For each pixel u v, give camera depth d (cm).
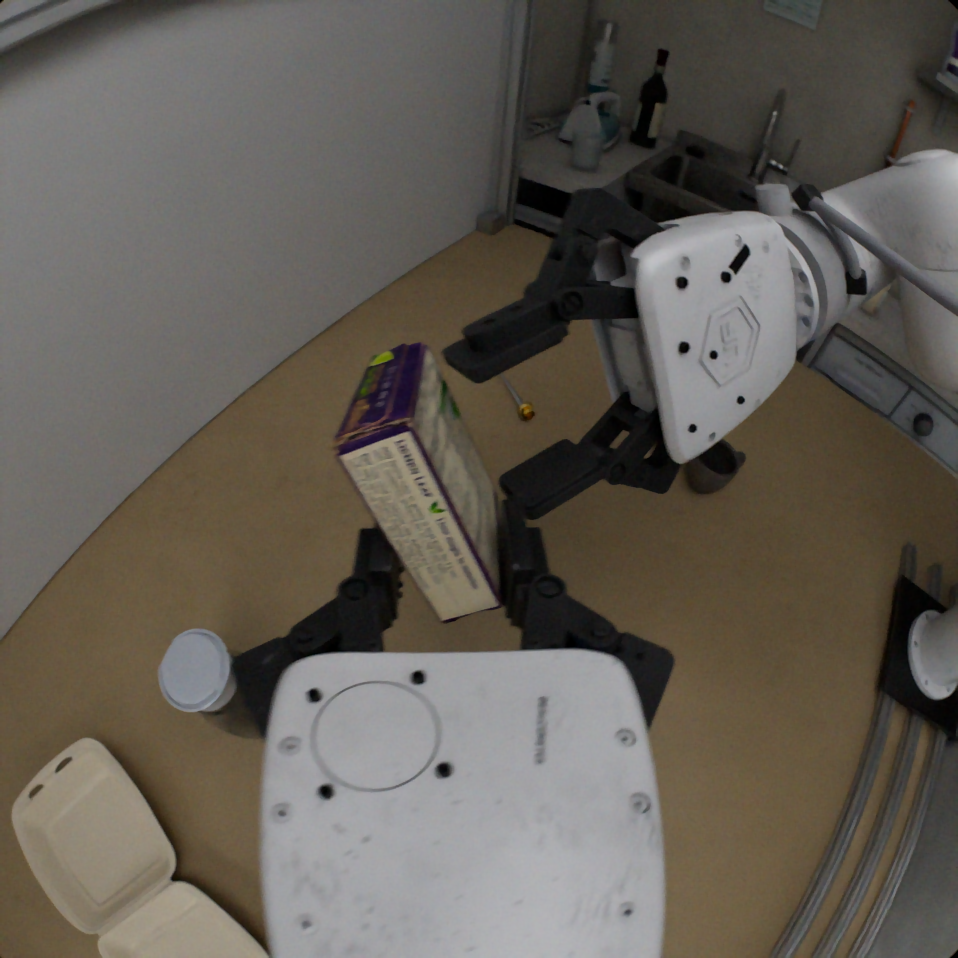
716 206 90.8
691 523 56.9
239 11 29.7
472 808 9.4
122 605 46.5
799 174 102.1
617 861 8.5
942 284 16.4
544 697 12.0
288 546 52.5
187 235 43.7
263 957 26.6
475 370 17.0
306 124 47.1
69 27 17.5
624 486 59.4
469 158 76.5
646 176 95.6
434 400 18.0
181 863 32.1
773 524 57.4
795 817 36.9
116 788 34.9
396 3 42.8
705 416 20.6
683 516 57.4
